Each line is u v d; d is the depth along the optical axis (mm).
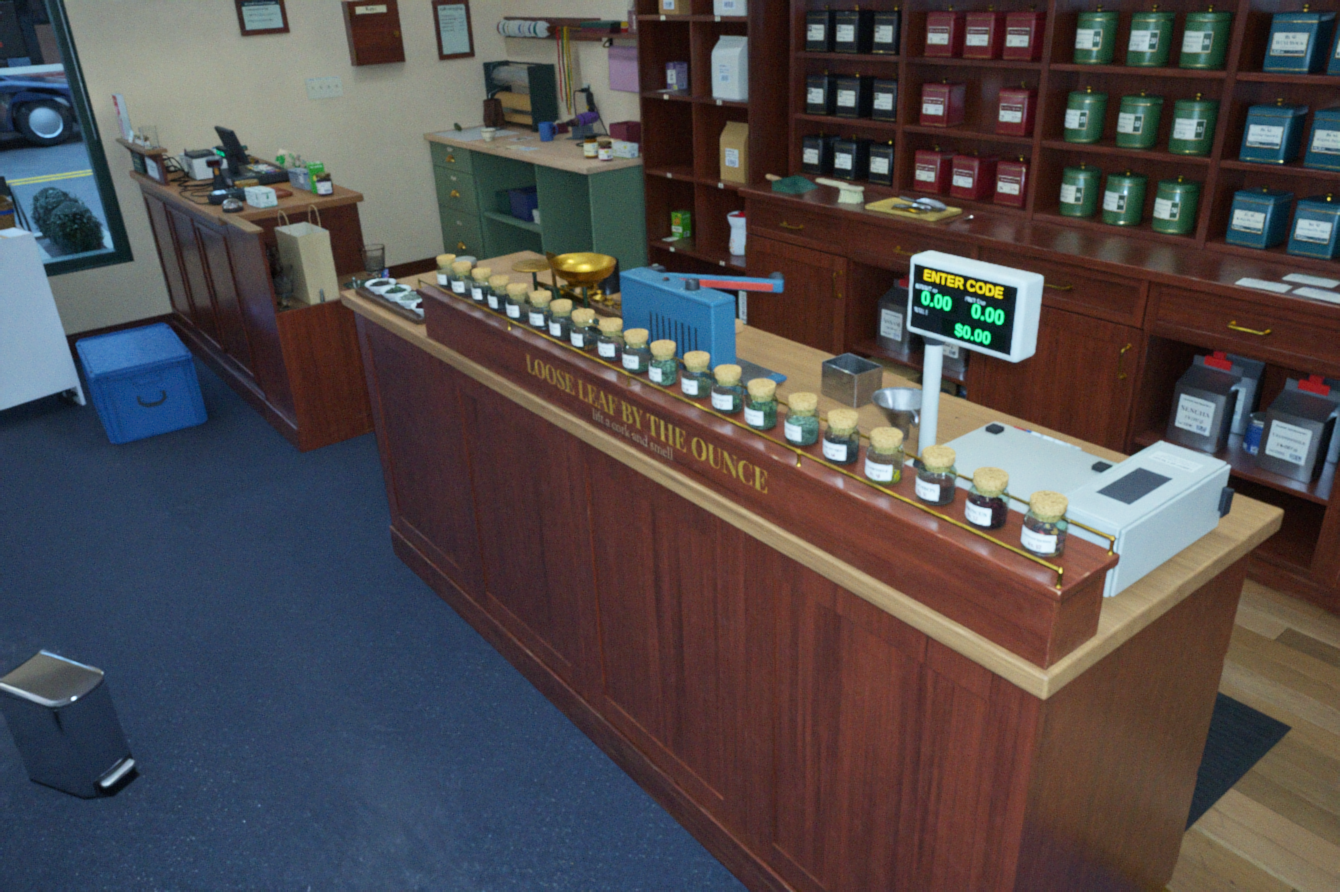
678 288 2099
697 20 4380
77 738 2372
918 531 1397
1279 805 2264
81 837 2336
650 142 4956
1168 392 3264
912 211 3645
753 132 4322
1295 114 2823
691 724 2142
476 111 6359
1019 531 1366
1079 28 3232
